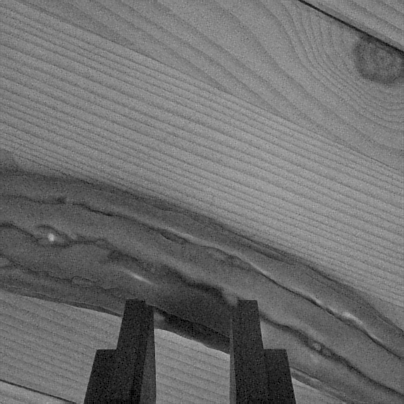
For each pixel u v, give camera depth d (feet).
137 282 0.589
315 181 0.707
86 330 0.750
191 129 0.672
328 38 0.651
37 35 0.624
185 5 0.626
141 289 0.591
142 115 0.662
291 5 0.635
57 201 0.595
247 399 0.443
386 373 0.681
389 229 0.737
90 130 0.663
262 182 0.702
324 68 0.662
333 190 0.713
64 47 0.630
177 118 0.667
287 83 0.664
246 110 0.670
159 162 0.683
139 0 0.621
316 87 0.668
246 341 0.501
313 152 0.694
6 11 0.613
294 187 0.707
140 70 0.645
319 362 0.654
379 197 0.721
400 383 0.692
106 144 0.670
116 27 0.628
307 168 0.700
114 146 0.672
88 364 0.767
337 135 0.690
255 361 0.479
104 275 0.582
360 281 0.759
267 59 0.653
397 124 0.691
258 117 0.674
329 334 0.653
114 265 0.584
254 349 0.492
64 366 0.765
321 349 0.663
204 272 0.608
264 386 0.454
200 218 0.711
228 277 0.615
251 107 0.670
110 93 0.651
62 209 0.581
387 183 0.716
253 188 0.703
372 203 0.723
